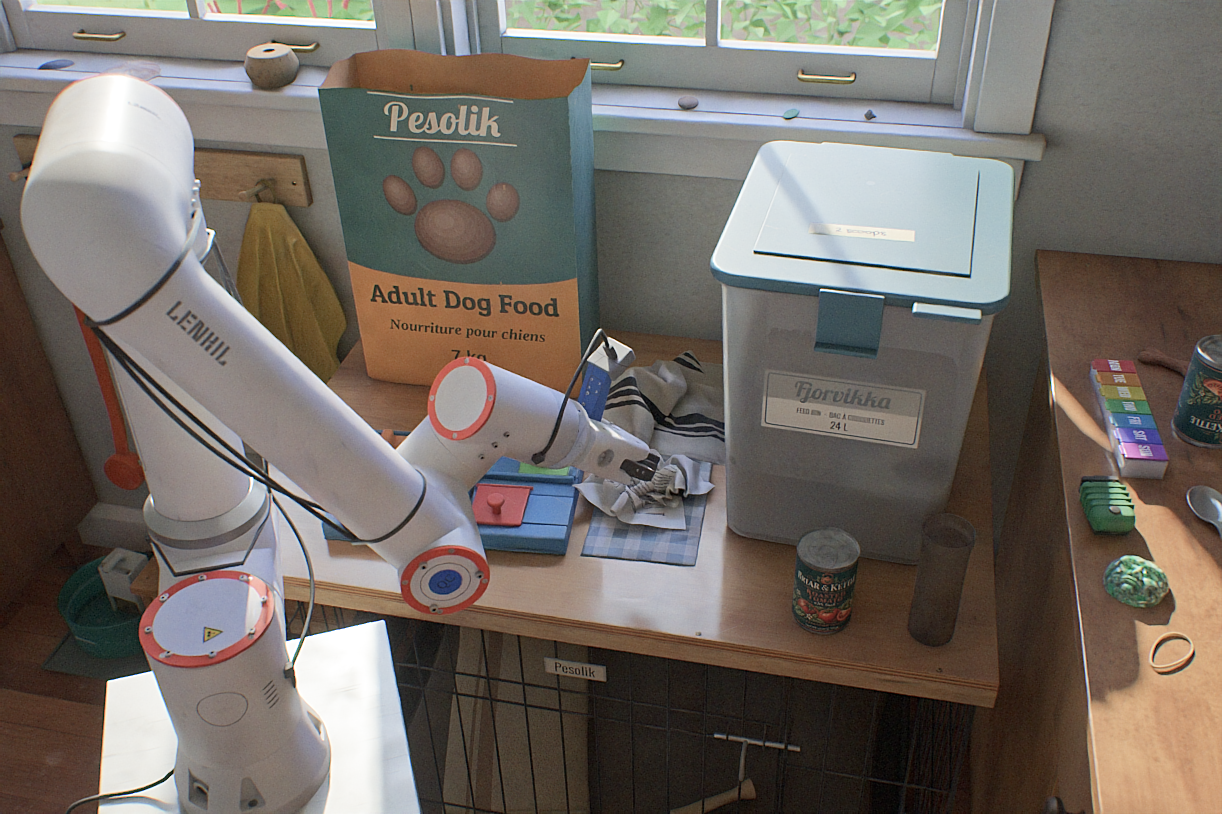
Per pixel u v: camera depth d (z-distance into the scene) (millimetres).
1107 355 1406
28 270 2054
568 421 1179
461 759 1876
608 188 1713
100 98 928
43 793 1949
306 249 1833
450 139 1482
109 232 825
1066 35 1452
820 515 1397
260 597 1079
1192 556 1130
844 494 1368
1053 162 1547
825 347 1212
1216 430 1246
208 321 869
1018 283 1657
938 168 1393
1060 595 1347
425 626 2172
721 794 1814
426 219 1556
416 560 1030
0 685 2137
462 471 1125
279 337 1964
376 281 1631
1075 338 1437
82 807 1925
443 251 1581
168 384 1027
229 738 1074
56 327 2118
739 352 1404
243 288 1908
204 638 1039
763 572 1402
